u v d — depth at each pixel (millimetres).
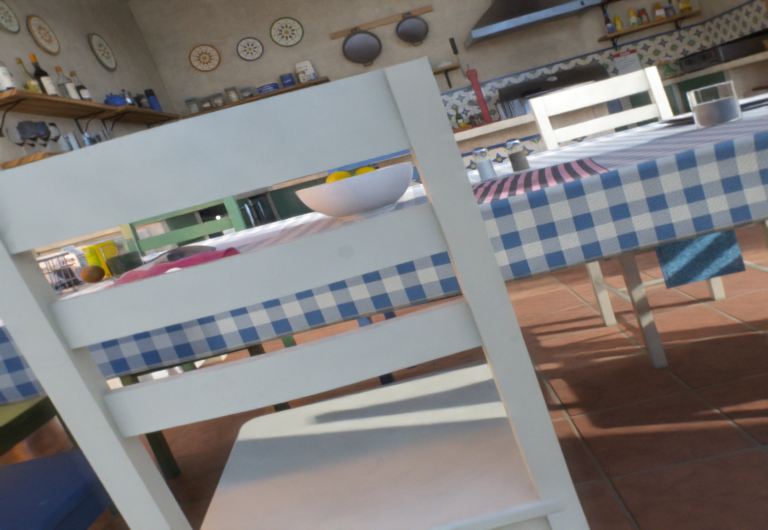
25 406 1551
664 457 1317
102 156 491
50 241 510
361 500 696
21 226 509
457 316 560
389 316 2224
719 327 1914
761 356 1652
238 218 2161
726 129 1096
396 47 5577
